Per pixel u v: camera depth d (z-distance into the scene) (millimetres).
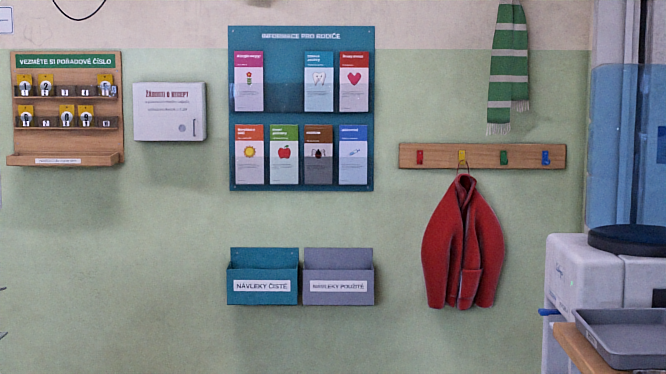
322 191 3295
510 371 3394
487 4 3193
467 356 3385
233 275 3205
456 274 3225
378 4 3195
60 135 3257
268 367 3395
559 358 2216
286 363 3393
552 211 3302
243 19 3205
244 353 3388
